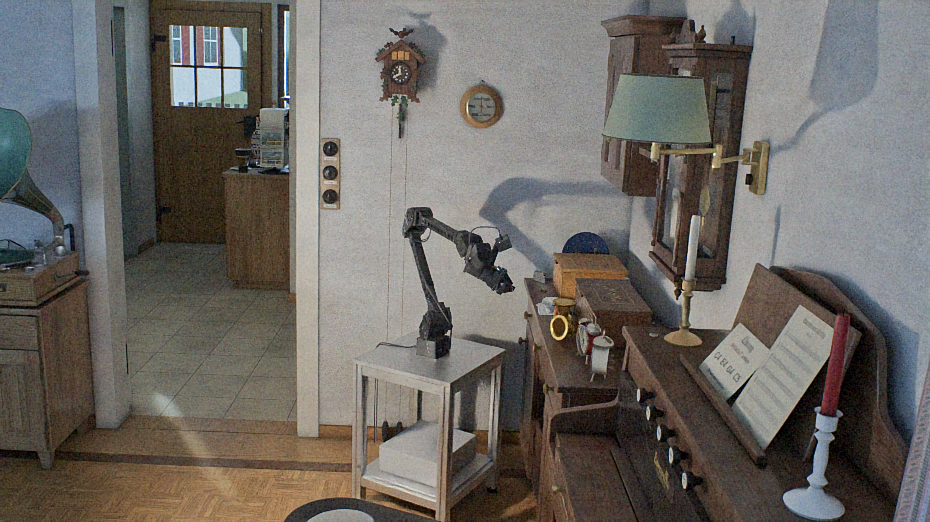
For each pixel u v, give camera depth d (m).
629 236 3.638
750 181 2.096
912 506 1.092
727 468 1.432
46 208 3.334
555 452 2.090
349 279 3.664
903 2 1.444
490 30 3.437
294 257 5.789
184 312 5.518
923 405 1.073
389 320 3.708
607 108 3.358
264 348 4.924
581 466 1.991
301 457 3.619
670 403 1.708
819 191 1.766
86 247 3.601
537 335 3.158
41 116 3.484
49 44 3.418
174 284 6.155
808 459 1.460
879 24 1.528
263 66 7.138
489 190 3.586
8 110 3.074
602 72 3.482
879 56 1.526
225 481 3.384
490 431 3.340
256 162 5.947
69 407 3.505
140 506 3.162
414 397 3.493
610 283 3.035
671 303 2.915
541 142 3.543
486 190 3.585
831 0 1.732
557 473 2.036
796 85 1.904
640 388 1.903
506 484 3.470
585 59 3.469
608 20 3.205
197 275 6.426
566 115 3.519
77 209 3.575
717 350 1.884
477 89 3.463
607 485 1.905
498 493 3.394
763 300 1.801
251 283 6.120
